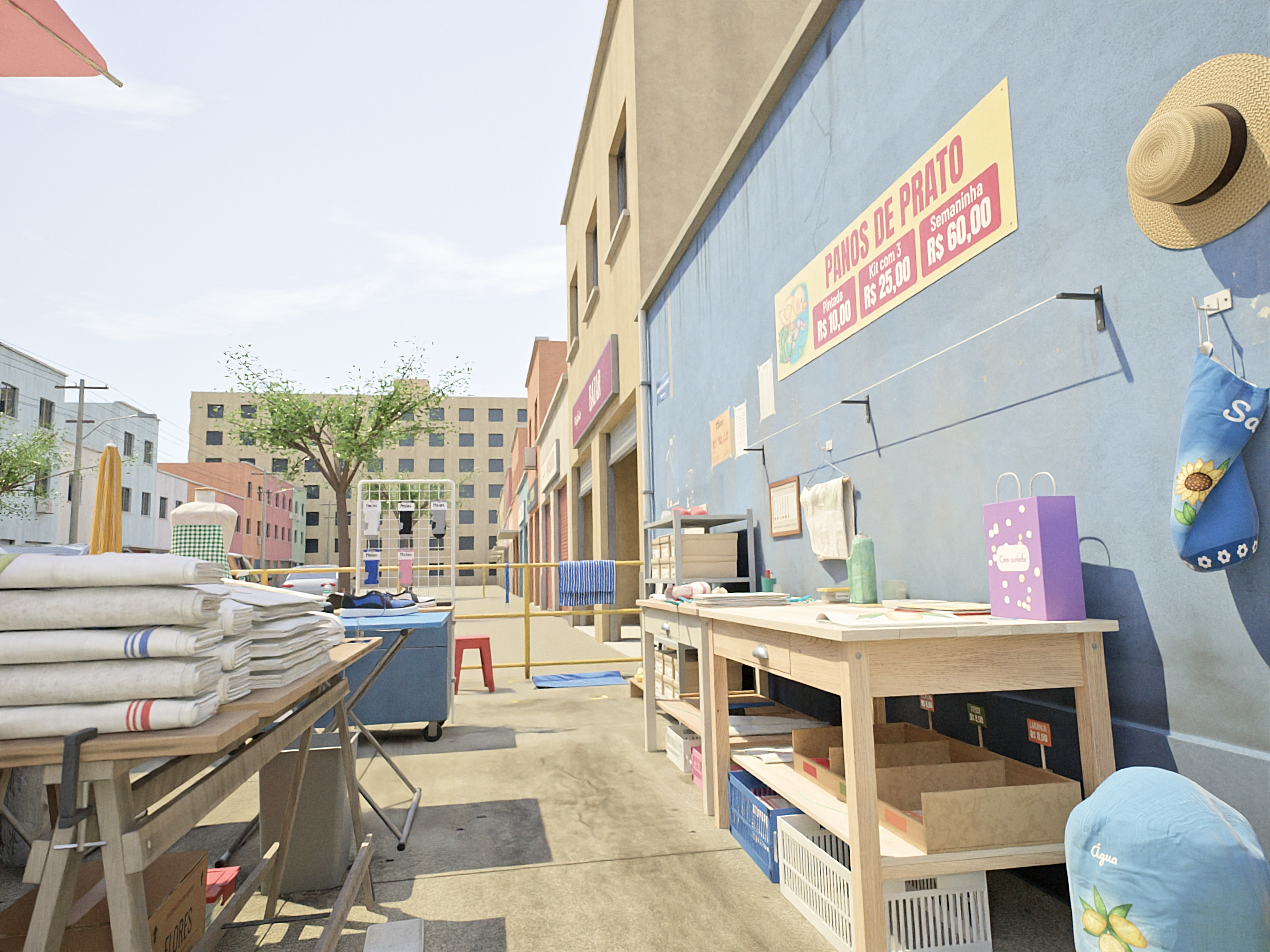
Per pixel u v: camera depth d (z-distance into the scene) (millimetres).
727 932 2004
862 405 3257
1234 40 1669
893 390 3013
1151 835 1417
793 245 3978
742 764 2709
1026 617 2008
